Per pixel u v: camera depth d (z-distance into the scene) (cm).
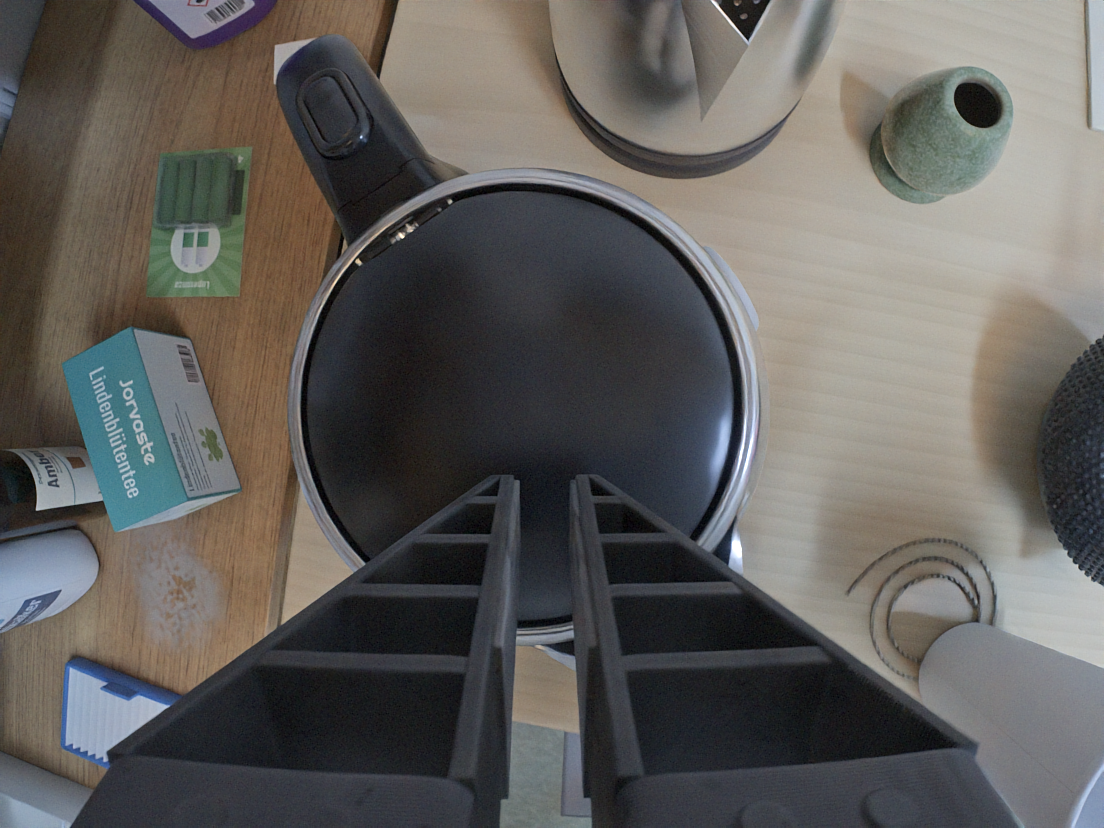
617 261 14.0
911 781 5.0
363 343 14.3
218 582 48.7
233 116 48.9
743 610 8.4
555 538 13.8
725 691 6.9
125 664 49.3
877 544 34.6
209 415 47.7
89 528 49.6
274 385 48.4
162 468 41.5
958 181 30.1
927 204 34.5
